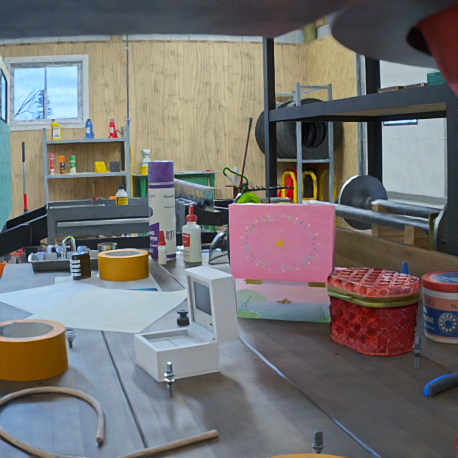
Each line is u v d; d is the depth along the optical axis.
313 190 7.918
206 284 0.799
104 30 0.214
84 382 0.749
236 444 0.581
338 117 2.053
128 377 0.769
